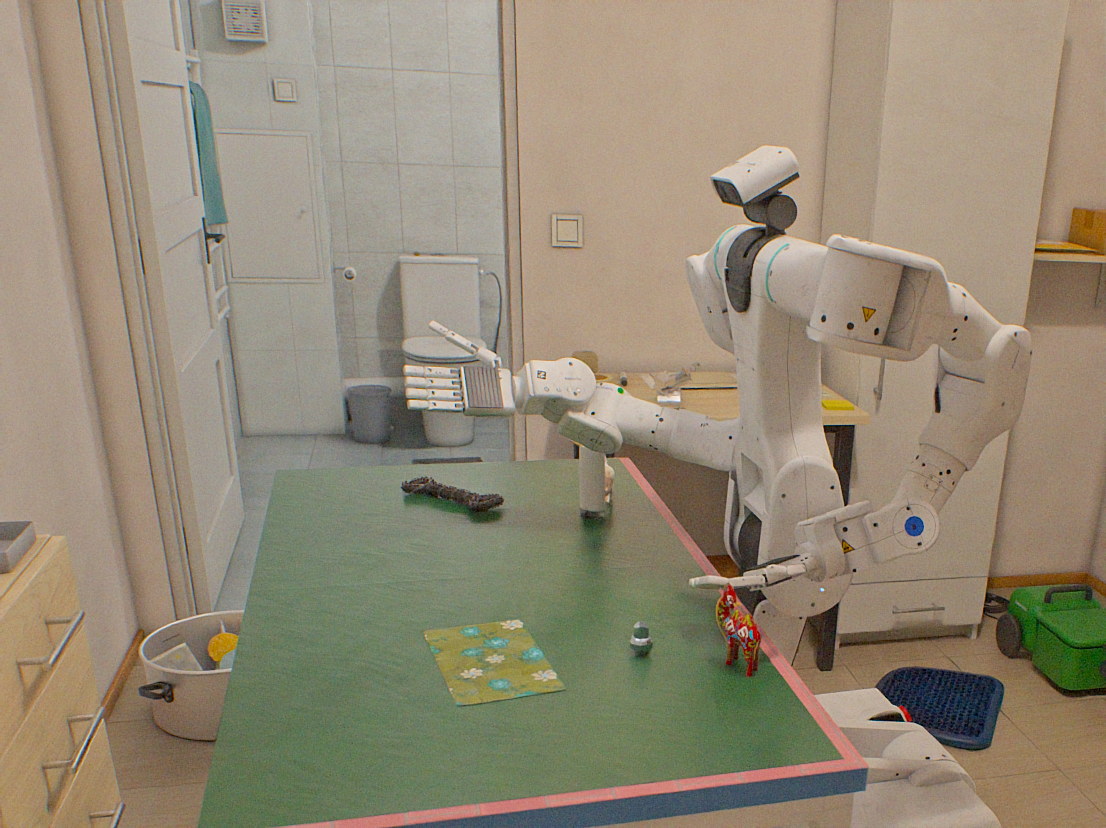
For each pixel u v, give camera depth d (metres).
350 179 5.185
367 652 1.494
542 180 3.013
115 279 2.826
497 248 5.487
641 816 1.225
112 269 2.815
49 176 2.627
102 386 2.917
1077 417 3.769
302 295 5.055
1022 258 3.036
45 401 2.512
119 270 2.834
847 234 3.063
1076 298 3.589
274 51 4.642
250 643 1.499
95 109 2.678
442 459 4.960
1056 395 3.712
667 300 3.235
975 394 1.640
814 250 1.486
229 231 4.866
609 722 1.356
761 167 1.542
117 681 2.892
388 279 5.406
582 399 1.853
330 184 5.171
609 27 2.905
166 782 2.545
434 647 1.515
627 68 2.957
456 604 1.656
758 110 3.091
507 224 3.078
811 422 1.721
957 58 2.773
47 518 2.478
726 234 1.736
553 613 1.645
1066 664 3.141
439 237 5.393
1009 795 2.692
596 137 3.006
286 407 5.230
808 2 3.012
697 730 1.349
